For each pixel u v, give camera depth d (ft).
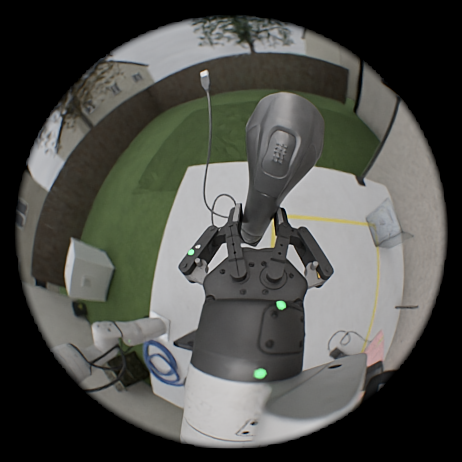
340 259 1.333
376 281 1.040
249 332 0.169
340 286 1.221
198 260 0.381
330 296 1.219
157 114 13.307
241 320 0.186
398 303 0.689
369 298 1.003
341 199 1.576
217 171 2.220
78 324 3.258
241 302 0.211
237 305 0.207
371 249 1.217
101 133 6.820
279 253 0.350
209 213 1.951
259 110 0.269
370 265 1.155
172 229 2.006
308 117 0.218
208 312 0.228
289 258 1.510
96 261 4.177
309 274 0.326
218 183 2.114
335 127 5.505
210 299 0.304
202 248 0.411
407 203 0.868
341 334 0.970
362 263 1.211
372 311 0.906
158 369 1.207
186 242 1.874
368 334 0.779
